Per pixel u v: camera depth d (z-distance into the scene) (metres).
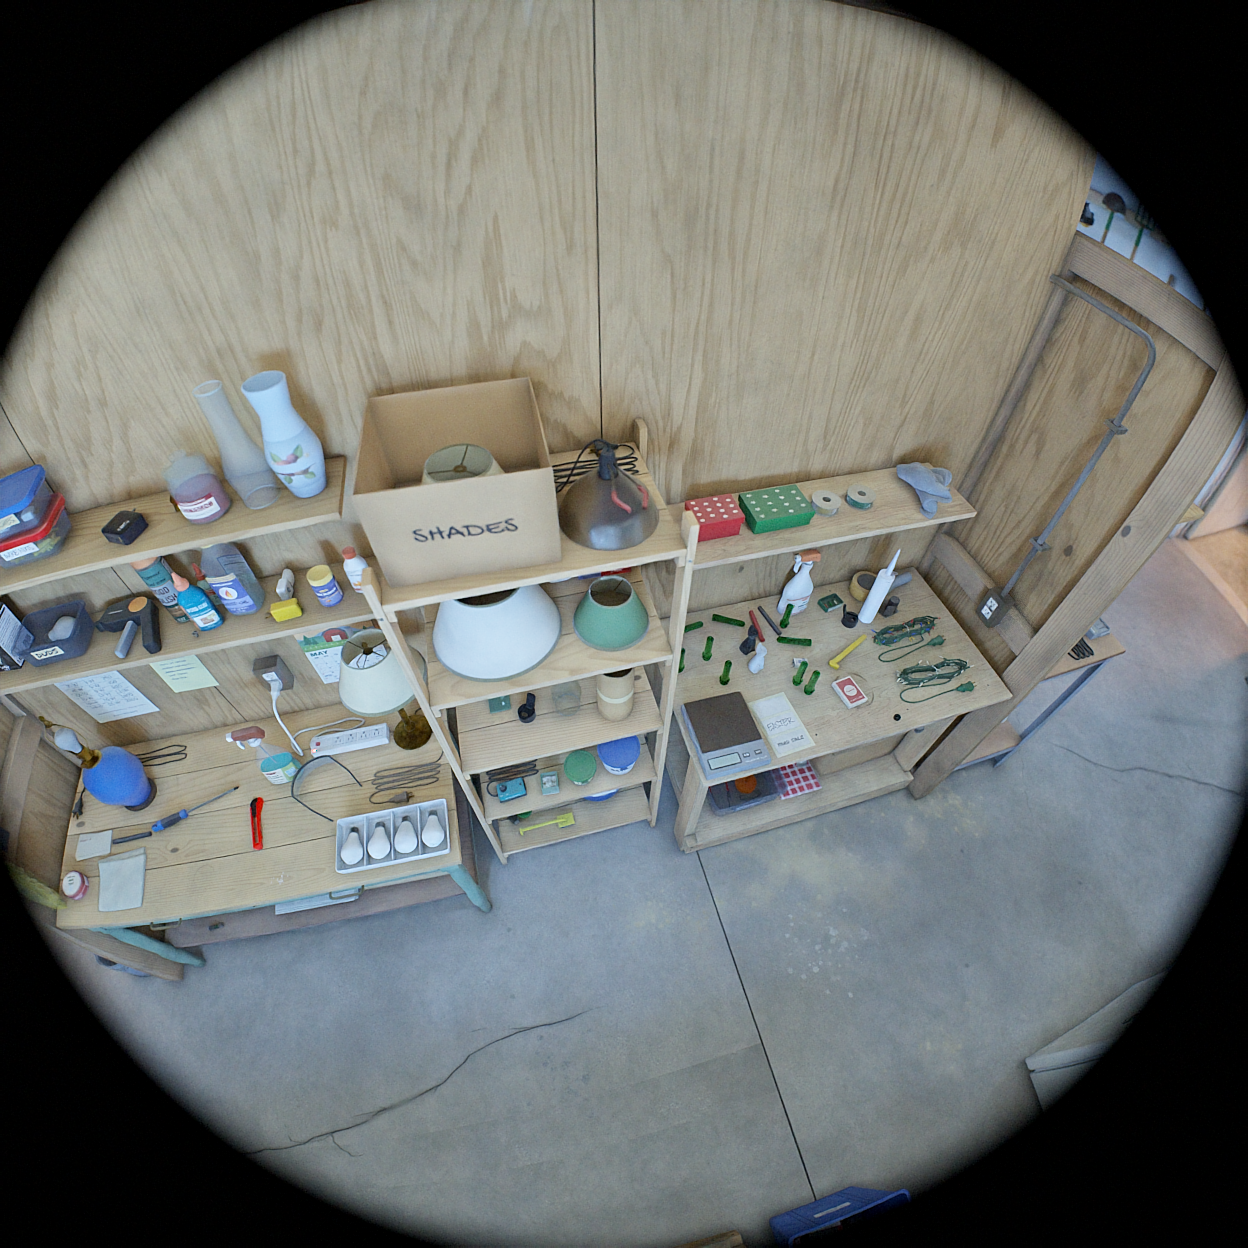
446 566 1.058
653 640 1.439
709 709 1.670
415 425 1.169
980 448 1.714
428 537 0.998
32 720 1.498
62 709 1.527
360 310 1.009
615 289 1.106
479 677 1.353
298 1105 1.662
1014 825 2.305
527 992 1.942
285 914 1.889
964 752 2.052
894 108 0.944
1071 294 1.317
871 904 2.125
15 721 1.453
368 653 1.443
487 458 1.153
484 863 2.242
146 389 0.989
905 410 1.530
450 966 1.993
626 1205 1.513
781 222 1.077
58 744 1.314
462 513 0.976
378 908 1.918
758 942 2.049
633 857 2.260
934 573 2.099
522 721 1.686
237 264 0.889
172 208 0.789
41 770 1.528
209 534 1.055
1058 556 1.553
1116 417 1.228
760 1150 1.614
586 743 1.647
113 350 0.916
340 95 0.753
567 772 1.891
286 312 0.973
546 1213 1.493
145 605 1.285
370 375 1.105
